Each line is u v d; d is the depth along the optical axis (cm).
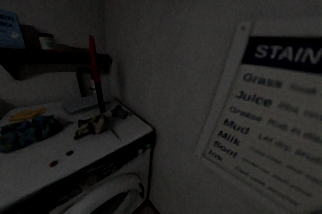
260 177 24.7
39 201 21.7
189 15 29.4
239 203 31.3
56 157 30.2
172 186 61.0
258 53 20.0
